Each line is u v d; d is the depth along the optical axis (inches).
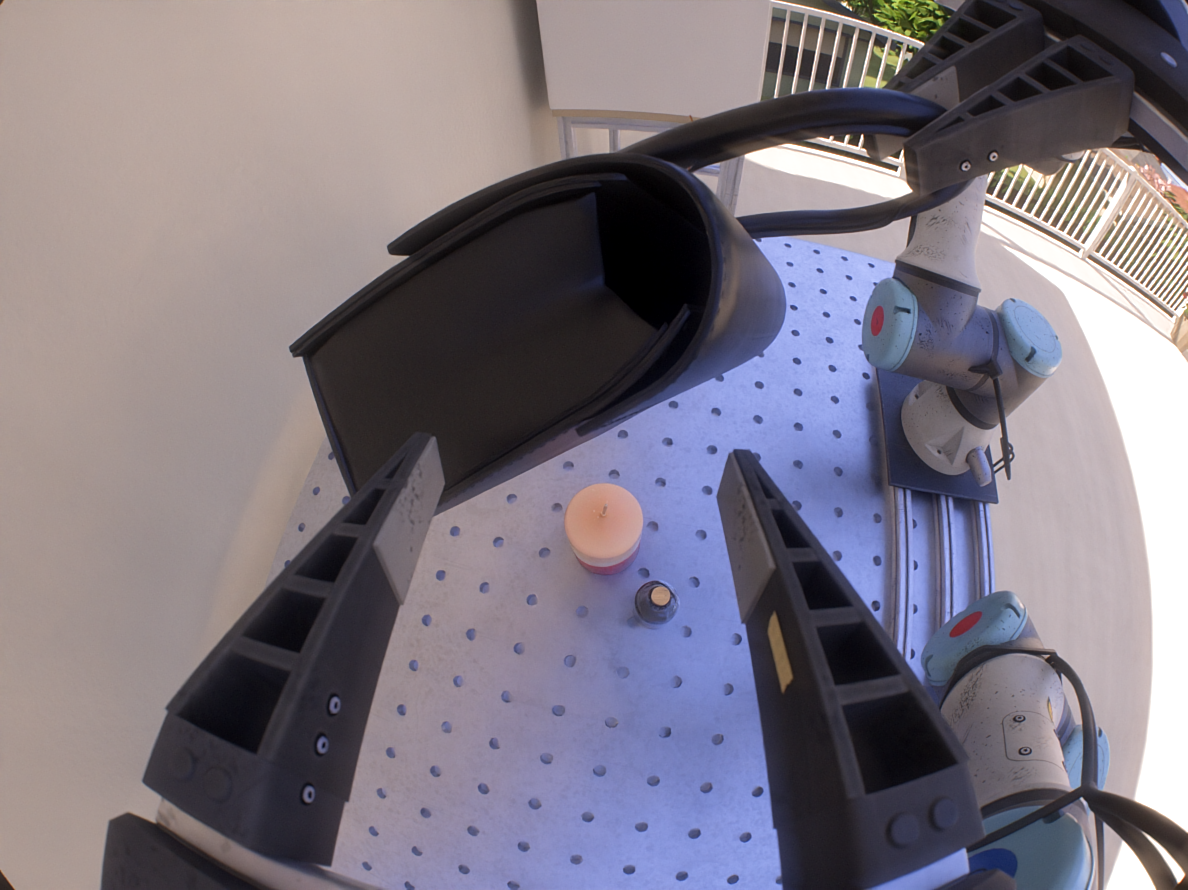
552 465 20.36
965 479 17.45
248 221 17.98
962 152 2.55
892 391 20.02
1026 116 1.99
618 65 40.83
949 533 16.67
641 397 3.40
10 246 5.16
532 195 3.43
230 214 16.63
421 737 14.86
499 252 3.88
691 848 12.28
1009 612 7.87
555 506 19.81
